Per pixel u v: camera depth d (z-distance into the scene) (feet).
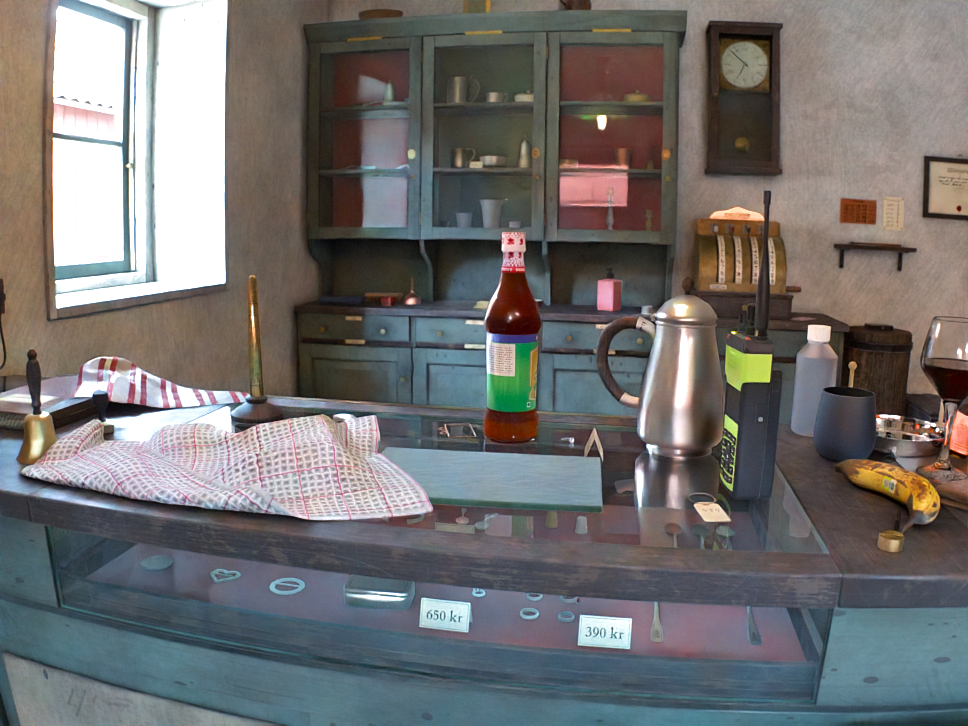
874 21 9.932
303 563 2.313
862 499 2.626
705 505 2.611
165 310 7.640
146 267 8.806
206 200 8.687
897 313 10.526
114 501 2.504
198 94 8.508
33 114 5.470
